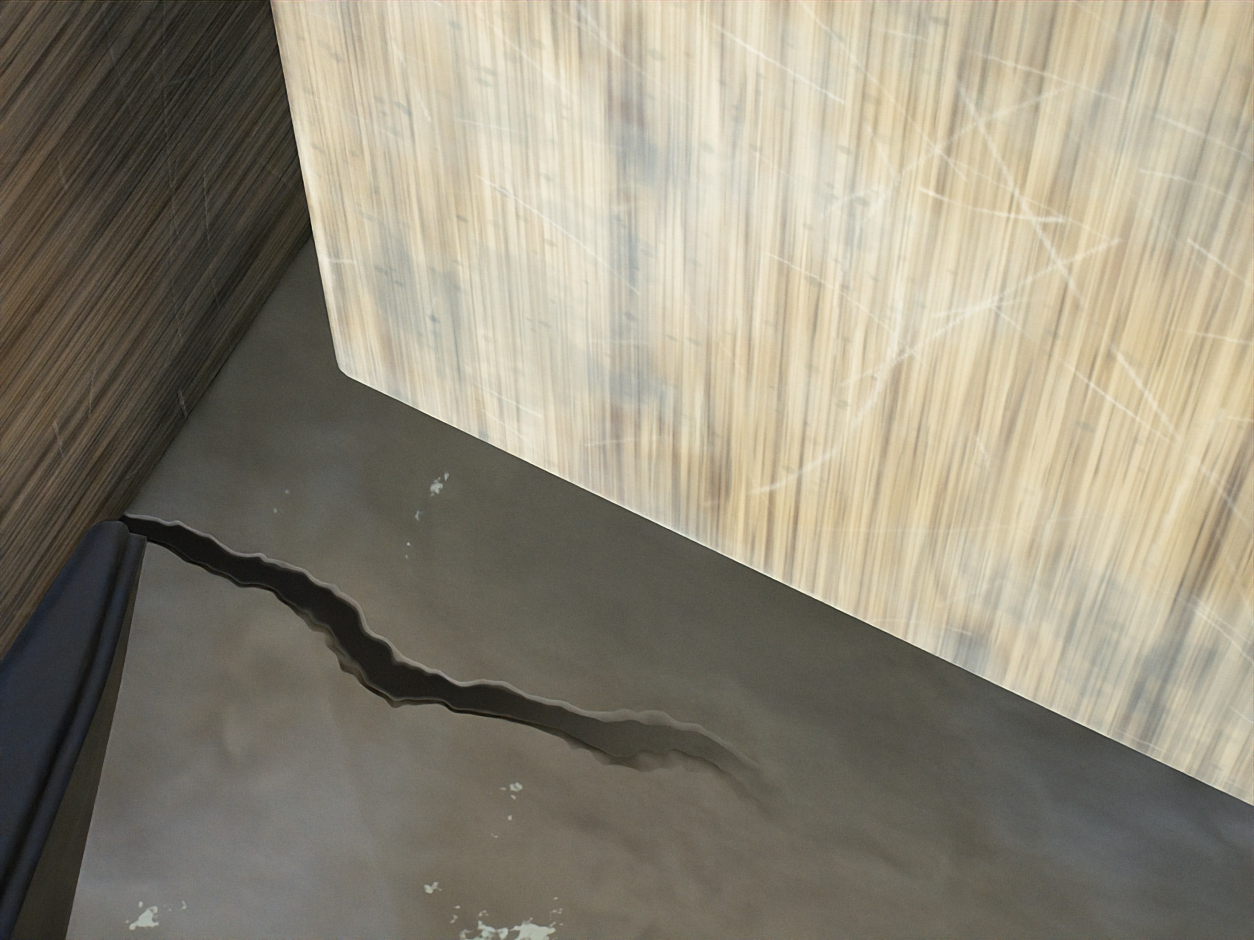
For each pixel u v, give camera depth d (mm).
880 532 424
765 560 452
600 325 417
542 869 480
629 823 483
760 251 377
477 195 405
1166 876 472
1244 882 470
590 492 512
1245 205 314
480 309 433
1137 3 297
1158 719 426
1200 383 348
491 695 495
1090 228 334
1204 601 390
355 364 472
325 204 431
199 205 484
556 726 492
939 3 315
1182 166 315
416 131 399
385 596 505
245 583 508
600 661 497
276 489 516
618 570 504
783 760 486
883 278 367
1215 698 411
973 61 320
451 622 502
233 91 476
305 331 531
